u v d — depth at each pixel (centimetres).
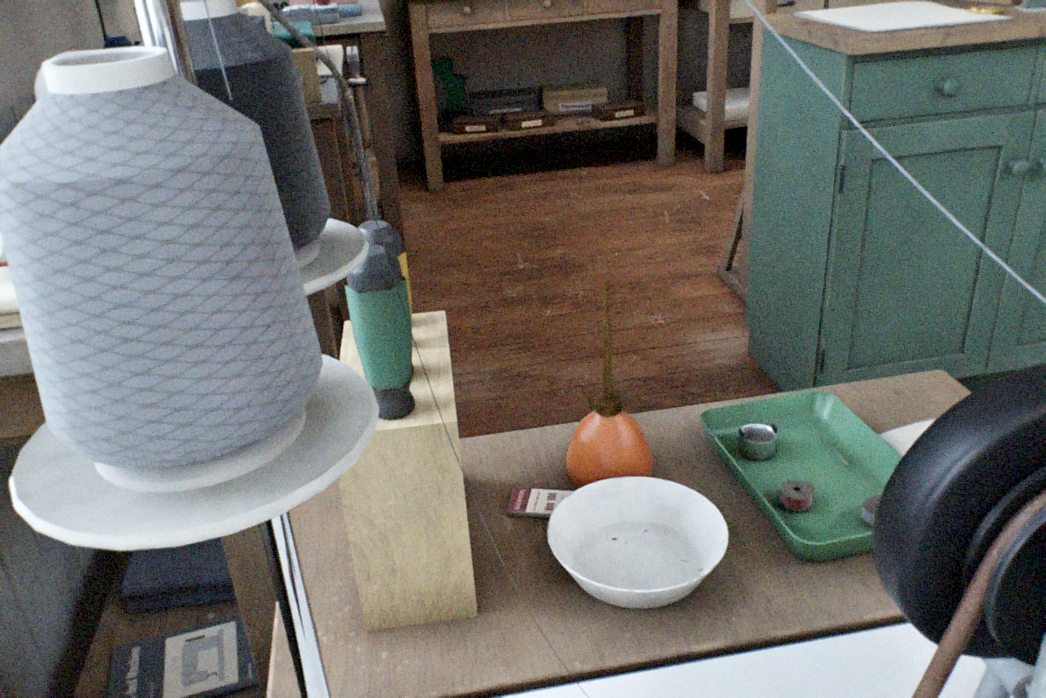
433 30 376.0
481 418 228.8
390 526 53.8
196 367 22.5
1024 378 30.9
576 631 56.1
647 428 76.4
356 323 49.3
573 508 63.6
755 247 234.9
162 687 126.1
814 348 208.6
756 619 56.0
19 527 134.8
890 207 193.1
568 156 446.8
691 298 286.6
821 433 73.9
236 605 140.9
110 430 22.7
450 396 53.6
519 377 246.9
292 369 24.6
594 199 383.1
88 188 20.3
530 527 65.5
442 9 372.9
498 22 379.3
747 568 60.2
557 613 57.5
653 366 247.9
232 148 22.1
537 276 310.7
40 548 141.4
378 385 50.5
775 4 239.4
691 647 54.4
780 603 57.1
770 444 70.1
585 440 68.0
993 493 30.5
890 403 77.6
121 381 22.1
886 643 53.7
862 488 67.0
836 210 190.8
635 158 436.3
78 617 152.4
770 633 55.0
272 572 38.5
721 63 384.2
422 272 320.3
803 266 208.7
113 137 20.8
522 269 317.2
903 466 32.1
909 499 31.4
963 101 186.7
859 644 53.7
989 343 212.8
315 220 38.2
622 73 454.9
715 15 374.8
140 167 20.6
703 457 72.1
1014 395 30.5
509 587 60.0
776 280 224.6
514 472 71.8
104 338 21.7
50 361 22.6
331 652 55.7
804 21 198.3
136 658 131.3
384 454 51.5
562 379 244.4
